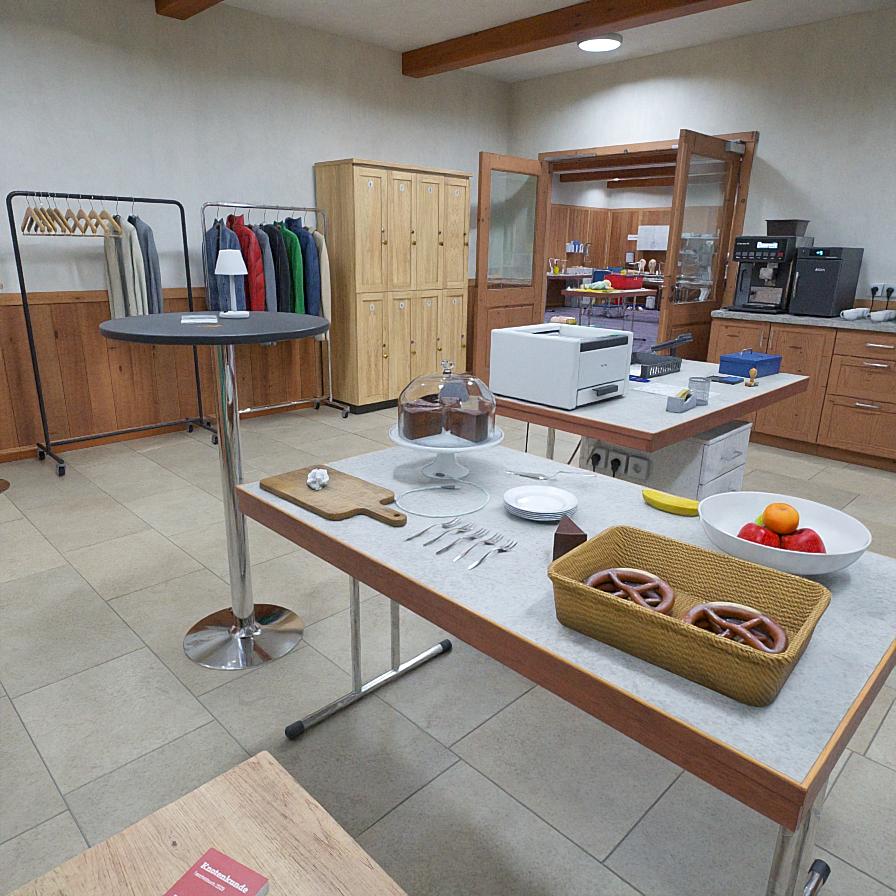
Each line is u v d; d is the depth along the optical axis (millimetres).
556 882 1426
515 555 1277
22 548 2912
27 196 3810
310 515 1447
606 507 1521
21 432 4049
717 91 5004
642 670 936
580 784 1687
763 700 856
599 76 5650
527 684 2068
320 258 4650
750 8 4251
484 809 1607
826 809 1625
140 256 3798
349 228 4876
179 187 4389
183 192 4414
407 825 1559
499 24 4645
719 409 2476
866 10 4249
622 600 945
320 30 4845
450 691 2030
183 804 1055
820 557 1090
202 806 1052
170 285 4486
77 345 4163
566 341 2336
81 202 4008
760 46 4742
